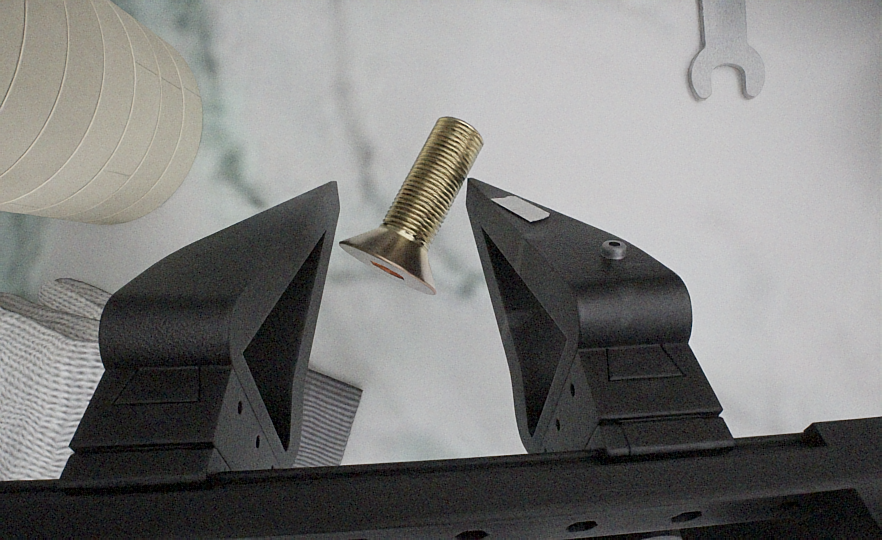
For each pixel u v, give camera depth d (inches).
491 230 4.78
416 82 7.97
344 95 8.08
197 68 8.36
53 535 2.22
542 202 7.71
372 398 7.90
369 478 2.58
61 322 7.18
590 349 3.03
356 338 7.95
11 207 6.44
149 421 2.59
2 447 5.72
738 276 7.38
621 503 2.42
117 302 2.80
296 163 8.13
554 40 7.76
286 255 3.80
